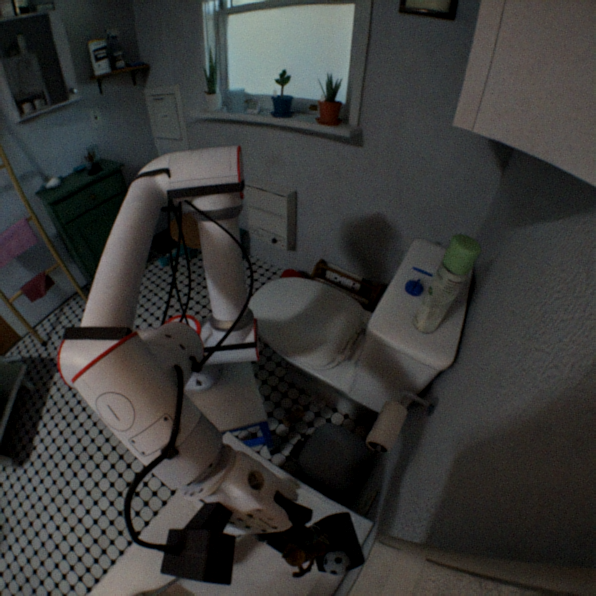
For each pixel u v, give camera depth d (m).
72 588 0.534
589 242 0.194
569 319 0.197
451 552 0.076
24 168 1.012
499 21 0.121
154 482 0.921
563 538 0.086
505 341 0.337
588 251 0.193
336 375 0.915
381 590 0.101
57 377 1.186
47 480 0.816
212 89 1.105
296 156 1.232
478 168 0.832
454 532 0.197
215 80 1.086
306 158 1.212
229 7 0.887
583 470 0.103
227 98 1.070
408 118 0.860
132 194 0.436
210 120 1.341
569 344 0.183
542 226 0.337
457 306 0.619
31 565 0.539
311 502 0.460
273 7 0.825
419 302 0.623
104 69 1.045
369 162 1.064
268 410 1.193
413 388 0.623
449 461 0.316
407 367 0.586
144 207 0.431
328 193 1.277
